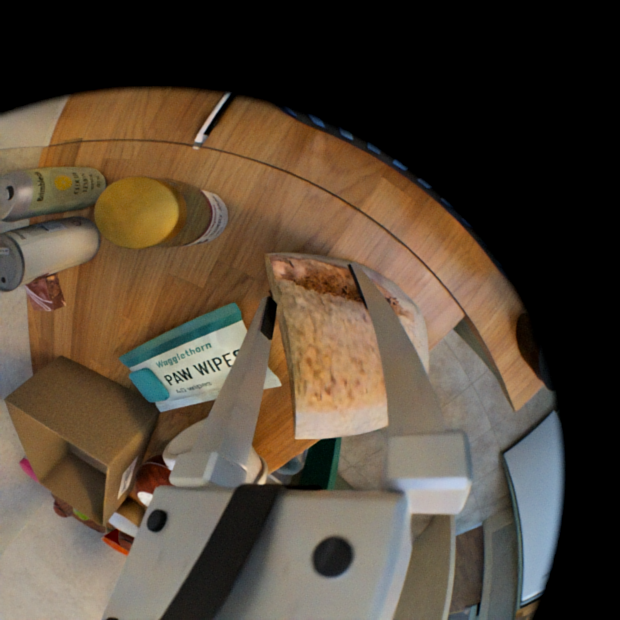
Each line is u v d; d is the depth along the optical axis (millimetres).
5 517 866
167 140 71
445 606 535
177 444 346
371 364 86
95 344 362
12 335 383
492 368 80
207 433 92
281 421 304
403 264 84
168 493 70
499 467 479
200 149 76
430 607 675
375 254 96
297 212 105
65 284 287
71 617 1009
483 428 503
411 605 919
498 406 366
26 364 479
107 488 413
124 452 368
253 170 83
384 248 85
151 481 426
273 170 75
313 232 115
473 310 55
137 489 446
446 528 809
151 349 300
